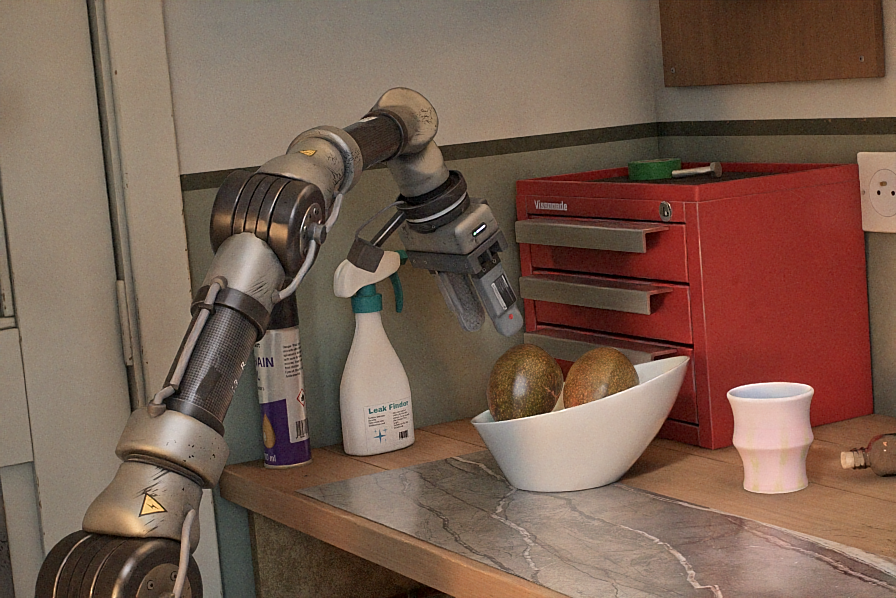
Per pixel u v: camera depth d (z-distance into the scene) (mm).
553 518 1608
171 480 1250
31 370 1848
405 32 2023
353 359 1935
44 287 1848
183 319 1902
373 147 1539
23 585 1873
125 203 1866
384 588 2038
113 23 1840
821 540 1468
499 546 1532
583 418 1643
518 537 1555
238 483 1897
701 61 2089
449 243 1673
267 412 1904
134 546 1214
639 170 2059
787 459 1627
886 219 1872
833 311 1894
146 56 1860
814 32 1917
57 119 1842
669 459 1803
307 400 1995
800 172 1857
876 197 1880
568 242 1941
